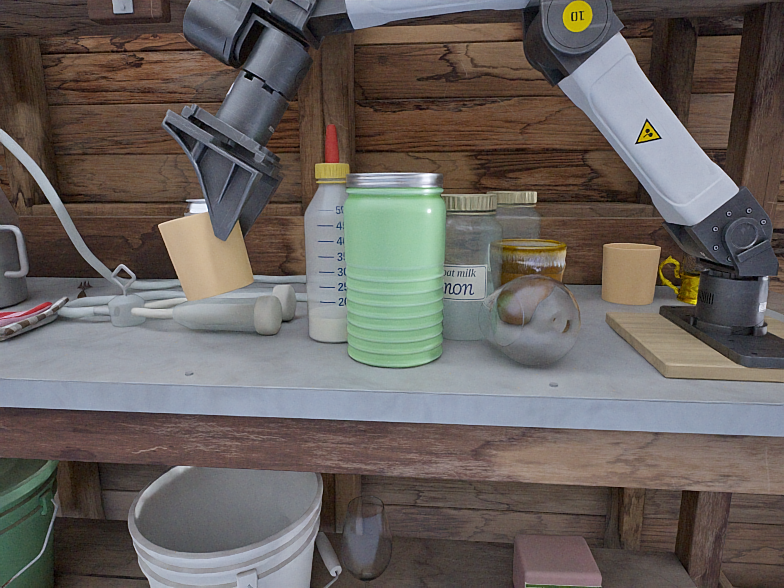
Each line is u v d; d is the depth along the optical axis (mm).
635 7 776
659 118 494
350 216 493
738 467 478
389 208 470
